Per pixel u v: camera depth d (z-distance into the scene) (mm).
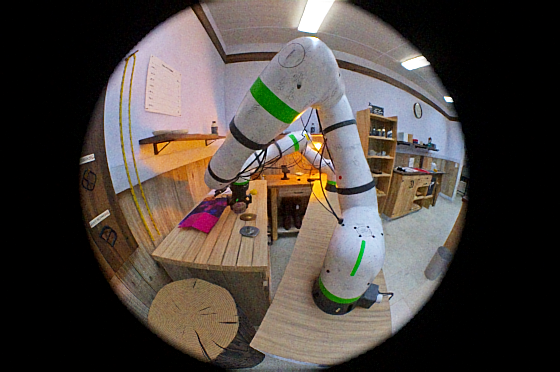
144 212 404
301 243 531
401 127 1702
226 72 1372
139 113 352
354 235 222
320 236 564
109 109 200
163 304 218
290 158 1792
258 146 308
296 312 259
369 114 1357
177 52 463
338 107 304
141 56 242
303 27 891
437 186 1820
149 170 433
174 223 605
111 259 179
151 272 361
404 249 1179
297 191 1471
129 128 289
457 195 2036
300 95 200
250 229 576
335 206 822
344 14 589
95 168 171
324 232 588
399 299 629
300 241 543
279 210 2033
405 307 518
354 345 133
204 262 394
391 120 1430
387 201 1846
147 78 332
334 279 224
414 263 922
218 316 233
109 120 214
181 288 292
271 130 264
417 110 1577
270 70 186
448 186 2004
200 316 221
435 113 1581
